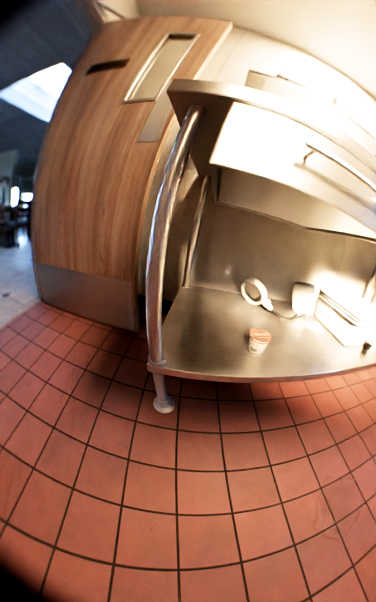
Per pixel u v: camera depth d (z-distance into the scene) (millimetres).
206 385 624
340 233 570
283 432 473
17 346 222
